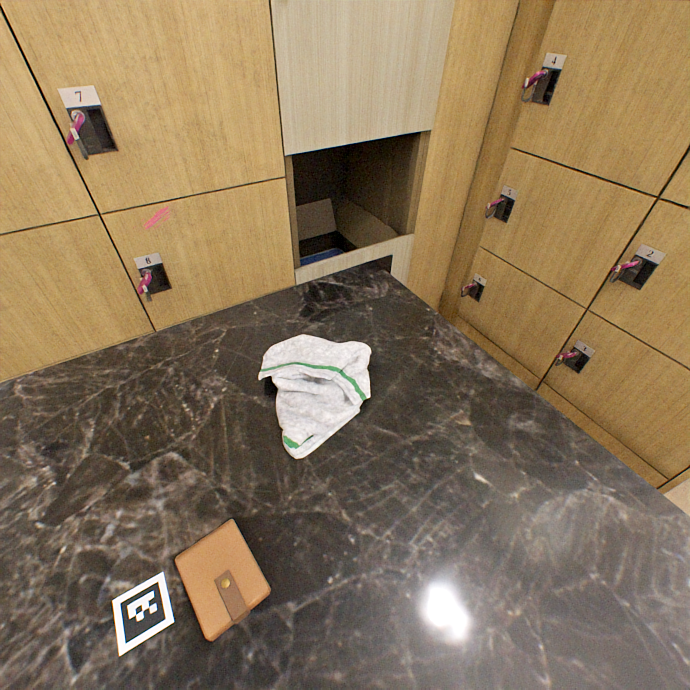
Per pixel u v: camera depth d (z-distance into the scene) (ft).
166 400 2.417
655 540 1.817
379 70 2.987
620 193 3.057
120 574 1.701
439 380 2.551
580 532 1.842
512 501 1.951
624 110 2.839
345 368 2.529
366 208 5.081
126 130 2.387
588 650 1.514
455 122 3.778
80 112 2.212
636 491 1.994
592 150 3.121
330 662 1.483
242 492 1.979
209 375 2.574
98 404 2.392
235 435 2.231
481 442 2.204
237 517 1.886
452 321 5.694
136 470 2.067
